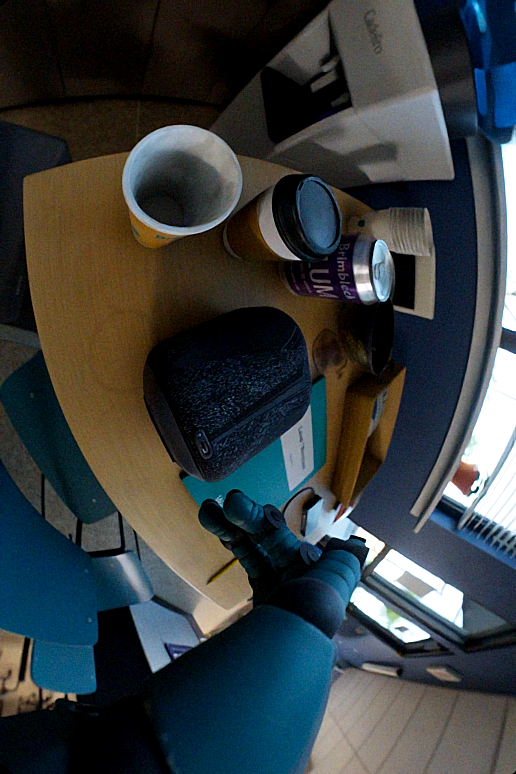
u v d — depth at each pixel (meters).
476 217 0.227
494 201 0.165
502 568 0.251
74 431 0.140
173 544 0.249
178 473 0.228
